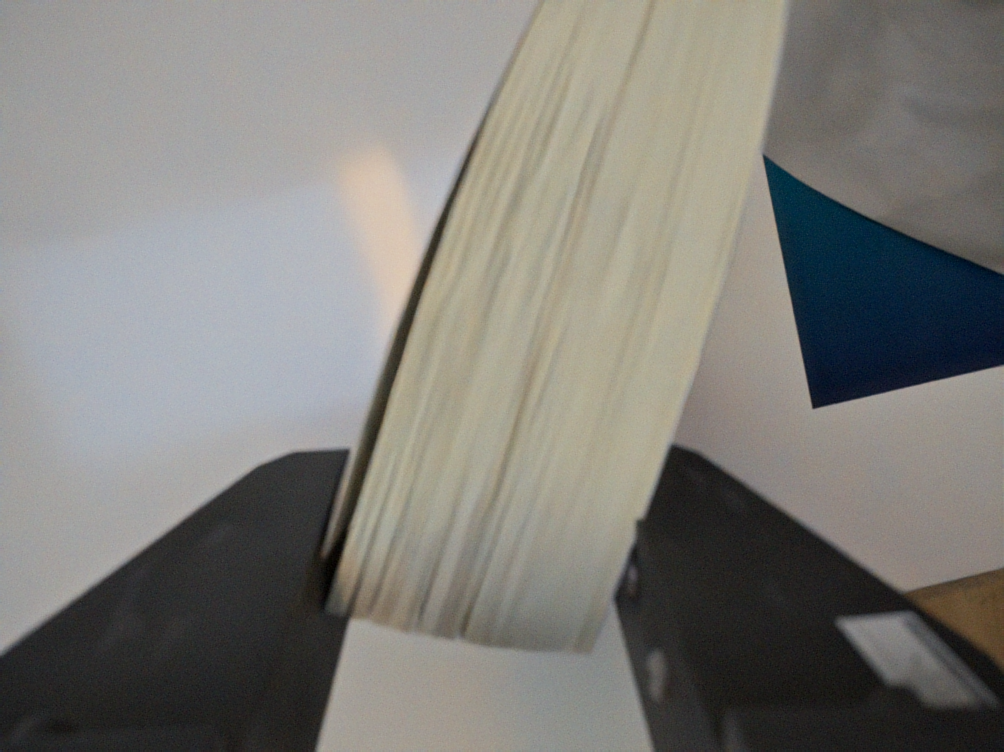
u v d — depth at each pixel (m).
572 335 0.112
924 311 0.292
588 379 0.113
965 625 0.287
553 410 0.113
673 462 0.131
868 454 0.295
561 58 0.110
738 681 0.083
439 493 0.113
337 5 0.277
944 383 0.294
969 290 0.292
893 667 0.084
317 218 0.282
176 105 0.277
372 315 0.285
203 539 0.111
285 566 0.104
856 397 0.293
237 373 0.284
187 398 0.284
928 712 0.070
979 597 0.286
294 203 0.281
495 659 0.295
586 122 0.111
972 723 0.069
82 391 0.283
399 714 0.295
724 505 0.118
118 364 0.283
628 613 0.122
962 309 0.292
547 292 0.112
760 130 0.111
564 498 0.114
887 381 0.293
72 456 0.284
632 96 0.110
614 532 0.114
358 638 0.292
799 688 0.082
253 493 0.123
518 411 0.114
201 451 0.286
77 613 0.096
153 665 0.087
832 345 0.291
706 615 0.093
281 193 0.281
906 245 0.290
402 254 0.284
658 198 0.111
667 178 0.111
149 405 0.284
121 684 0.084
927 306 0.292
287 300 0.283
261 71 0.278
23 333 0.281
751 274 0.289
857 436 0.294
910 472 0.296
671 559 0.104
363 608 0.114
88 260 0.280
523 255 0.111
